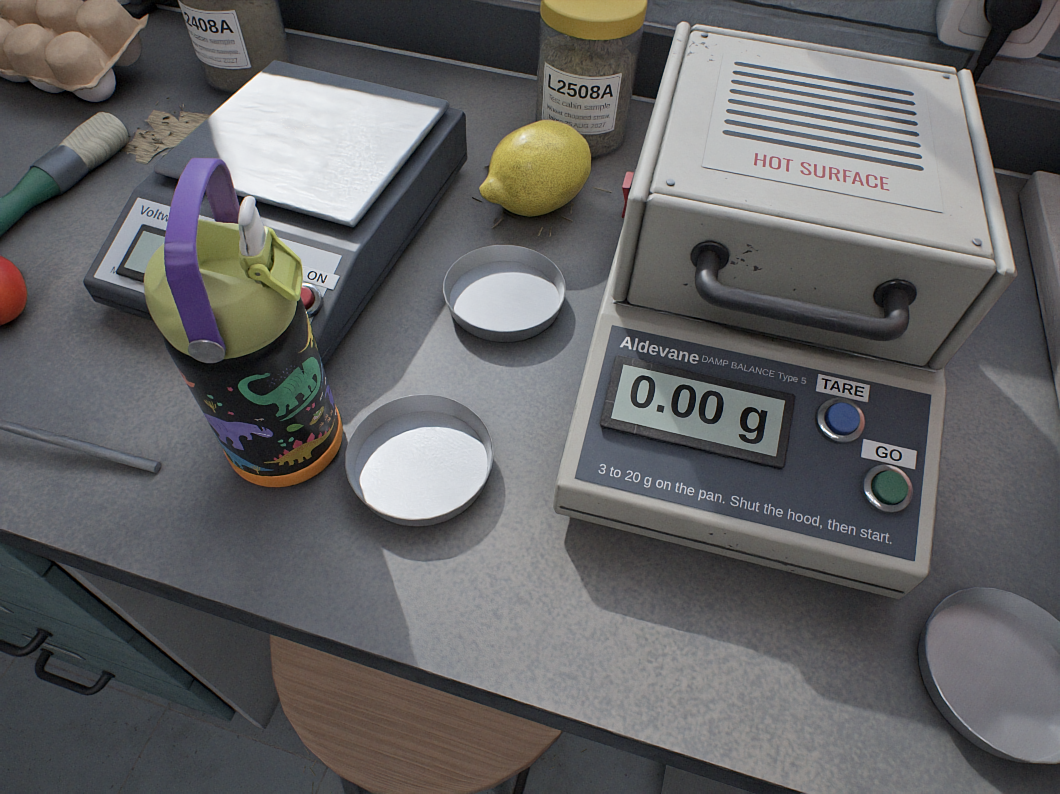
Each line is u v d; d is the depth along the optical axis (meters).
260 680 1.119
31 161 0.643
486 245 0.597
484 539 0.438
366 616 0.407
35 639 0.906
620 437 0.414
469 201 0.631
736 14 0.667
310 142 0.551
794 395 0.414
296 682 0.649
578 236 0.608
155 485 0.451
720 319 0.428
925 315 0.386
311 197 0.511
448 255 0.588
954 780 0.366
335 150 0.546
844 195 0.384
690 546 0.423
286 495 0.451
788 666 0.399
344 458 0.468
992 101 0.643
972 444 0.494
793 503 0.397
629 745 0.384
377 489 0.452
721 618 0.414
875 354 0.417
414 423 0.484
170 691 1.021
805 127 0.421
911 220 0.373
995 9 0.549
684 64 0.462
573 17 0.569
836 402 0.408
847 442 0.404
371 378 0.509
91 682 1.223
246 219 0.317
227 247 0.358
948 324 0.387
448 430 0.481
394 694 0.646
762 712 0.383
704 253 0.386
